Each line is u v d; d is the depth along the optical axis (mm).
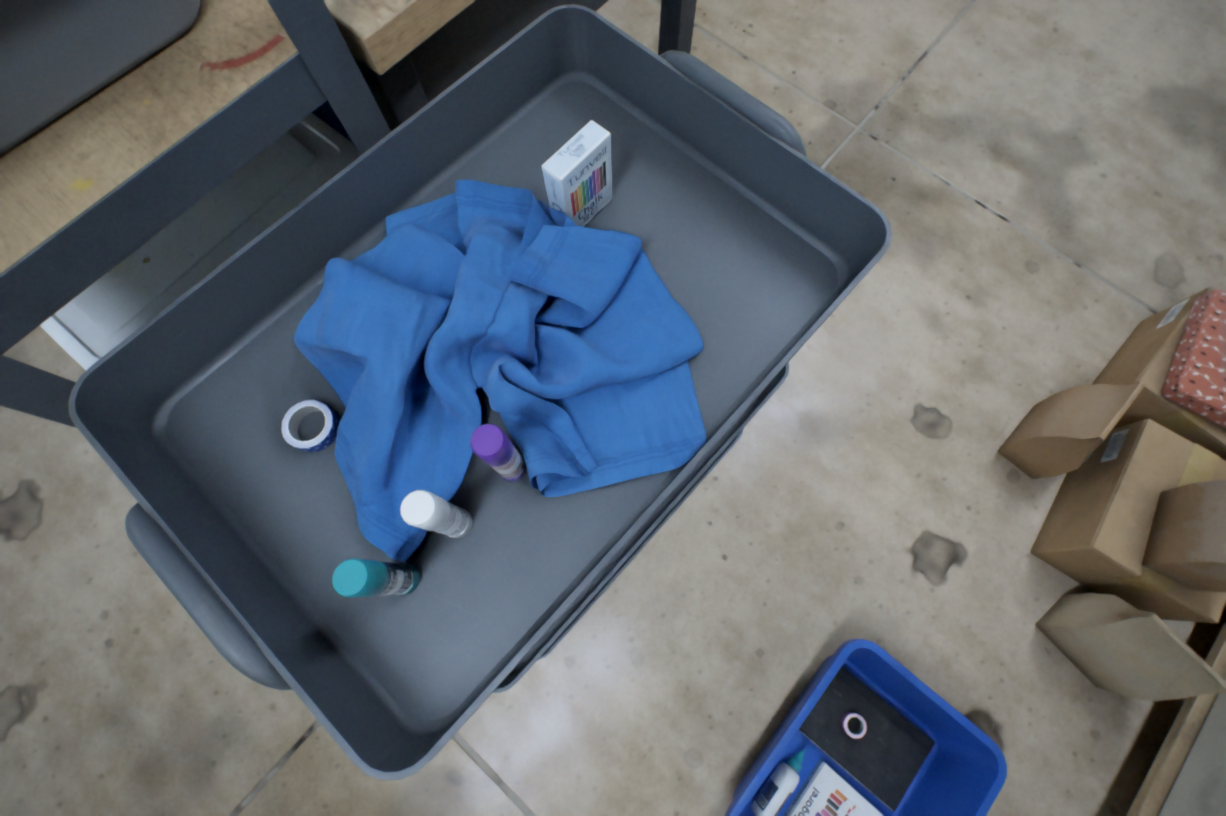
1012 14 1655
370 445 448
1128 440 1124
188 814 1063
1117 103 1556
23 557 1204
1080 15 1653
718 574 1189
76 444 1278
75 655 1146
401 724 415
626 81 568
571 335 476
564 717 1109
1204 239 1426
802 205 521
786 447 1270
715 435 412
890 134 1528
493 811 1063
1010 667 1133
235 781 1079
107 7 398
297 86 459
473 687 427
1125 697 1116
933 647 1145
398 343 439
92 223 408
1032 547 1199
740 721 1106
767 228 546
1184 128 1530
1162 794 964
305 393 497
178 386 494
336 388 492
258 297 497
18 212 401
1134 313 1366
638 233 545
